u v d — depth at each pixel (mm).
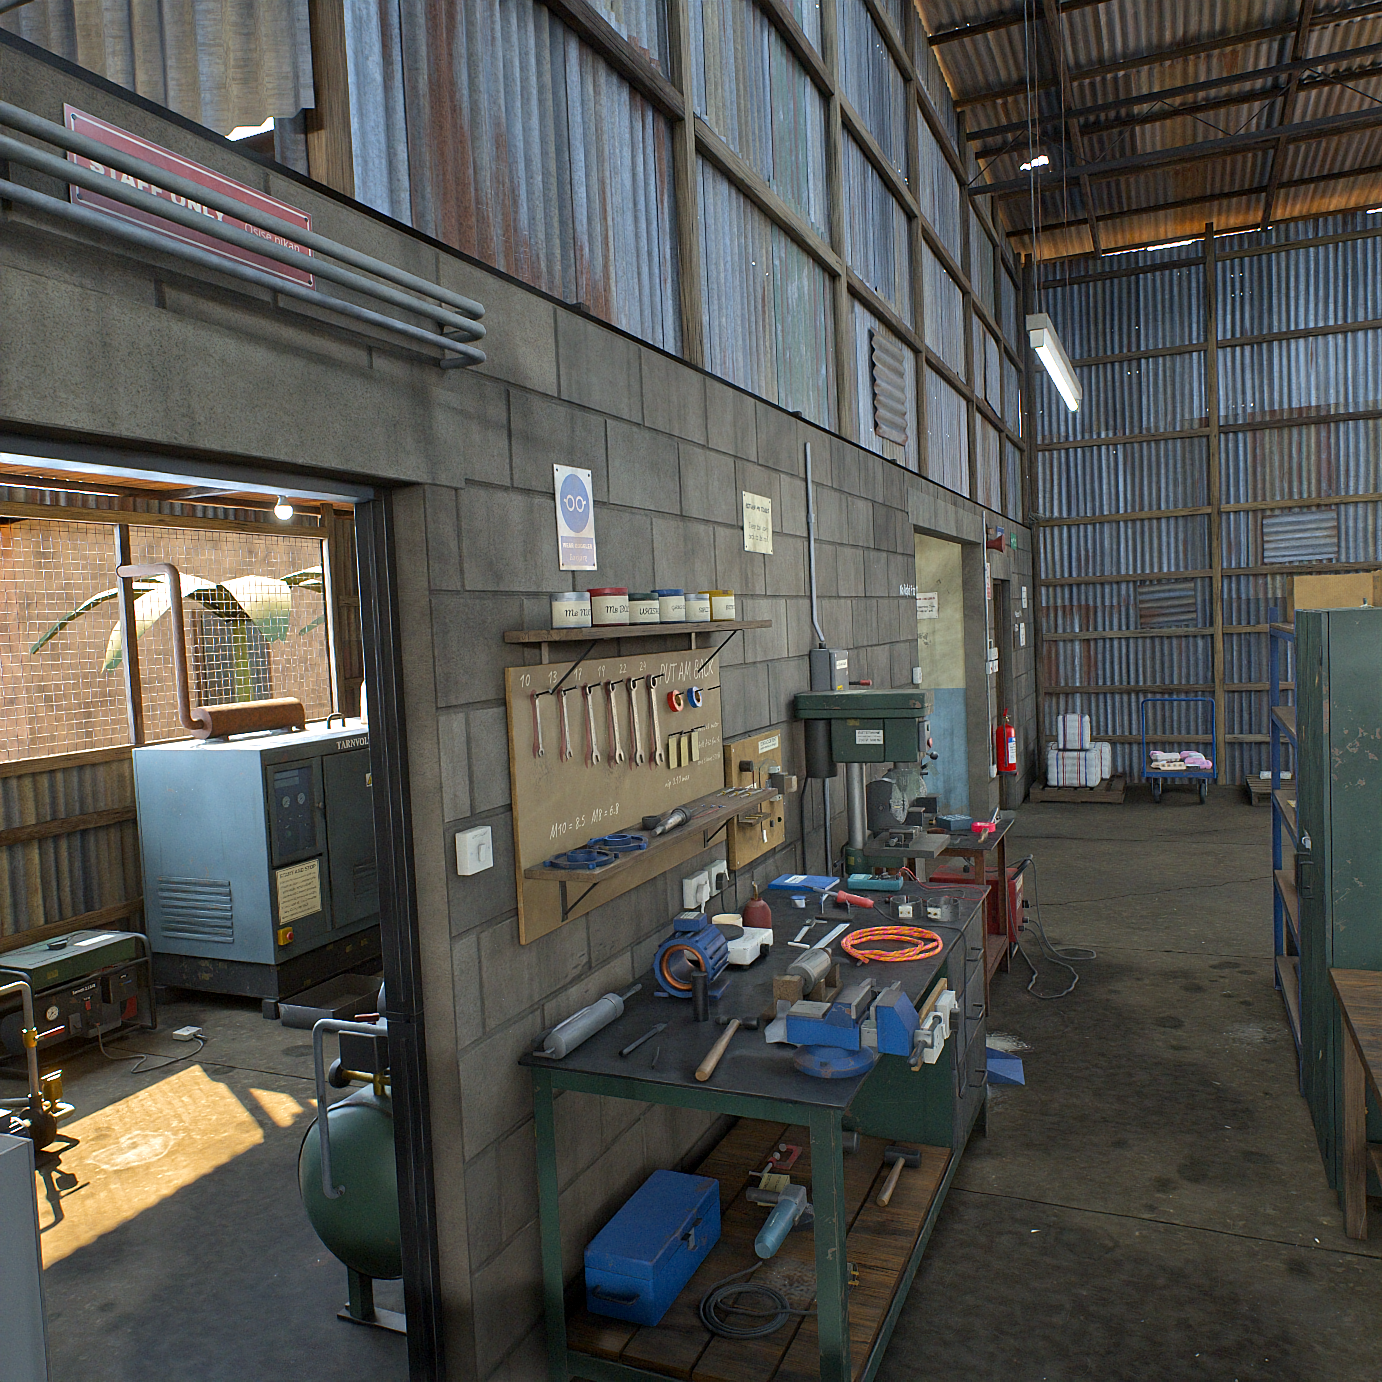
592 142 3006
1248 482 10417
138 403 1582
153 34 2035
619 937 2902
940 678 8622
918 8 6963
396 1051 2268
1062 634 11135
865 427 5592
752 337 4127
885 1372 2621
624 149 3199
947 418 7588
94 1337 2894
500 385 2448
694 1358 2369
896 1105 3320
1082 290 10881
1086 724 10132
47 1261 3266
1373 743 3097
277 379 1829
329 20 1991
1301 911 3831
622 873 2889
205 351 1694
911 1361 2655
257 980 5313
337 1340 2835
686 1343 2419
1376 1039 2612
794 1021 2317
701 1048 2437
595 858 2494
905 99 6587
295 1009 5121
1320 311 10086
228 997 5631
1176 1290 2881
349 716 7351
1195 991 5074
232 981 5380
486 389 2390
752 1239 2814
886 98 6168
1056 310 10995
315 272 1768
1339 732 3129
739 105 4075
